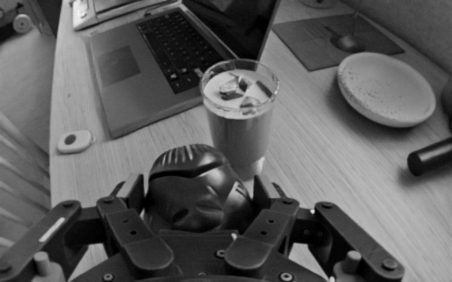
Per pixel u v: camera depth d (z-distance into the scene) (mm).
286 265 82
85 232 110
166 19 532
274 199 134
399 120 301
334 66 427
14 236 1003
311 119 356
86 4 625
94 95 416
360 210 270
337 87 394
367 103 358
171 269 70
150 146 342
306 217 122
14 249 74
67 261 95
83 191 304
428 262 224
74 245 109
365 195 280
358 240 93
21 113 1534
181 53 442
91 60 486
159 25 516
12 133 561
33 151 628
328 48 456
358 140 329
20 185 1179
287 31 497
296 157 319
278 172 308
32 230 87
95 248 259
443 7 379
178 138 348
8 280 60
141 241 78
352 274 84
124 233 85
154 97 378
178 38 478
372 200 276
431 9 404
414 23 454
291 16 546
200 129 355
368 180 292
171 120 369
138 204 148
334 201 280
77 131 354
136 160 329
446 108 345
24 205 1106
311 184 295
